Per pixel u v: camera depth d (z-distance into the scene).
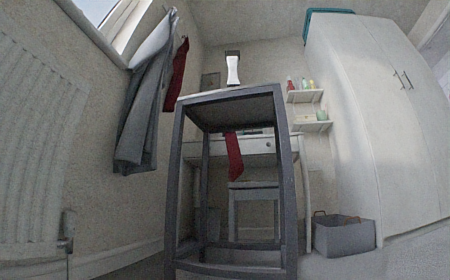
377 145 0.728
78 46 0.439
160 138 1.016
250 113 0.773
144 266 0.593
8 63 0.190
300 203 1.230
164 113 1.081
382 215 0.601
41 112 0.289
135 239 0.676
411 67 0.810
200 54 1.946
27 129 0.254
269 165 1.348
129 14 0.869
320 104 1.466
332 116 1.229
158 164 0.971
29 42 0.230
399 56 0.867
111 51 0.563
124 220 0.635
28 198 0.237
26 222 0.217
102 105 0.577
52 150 0.319
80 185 0.453
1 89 0.184
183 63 1.202
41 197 0.271
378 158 0.704
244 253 0.864
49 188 0.299
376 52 0.928
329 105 1.265
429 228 0.488
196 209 1.148
